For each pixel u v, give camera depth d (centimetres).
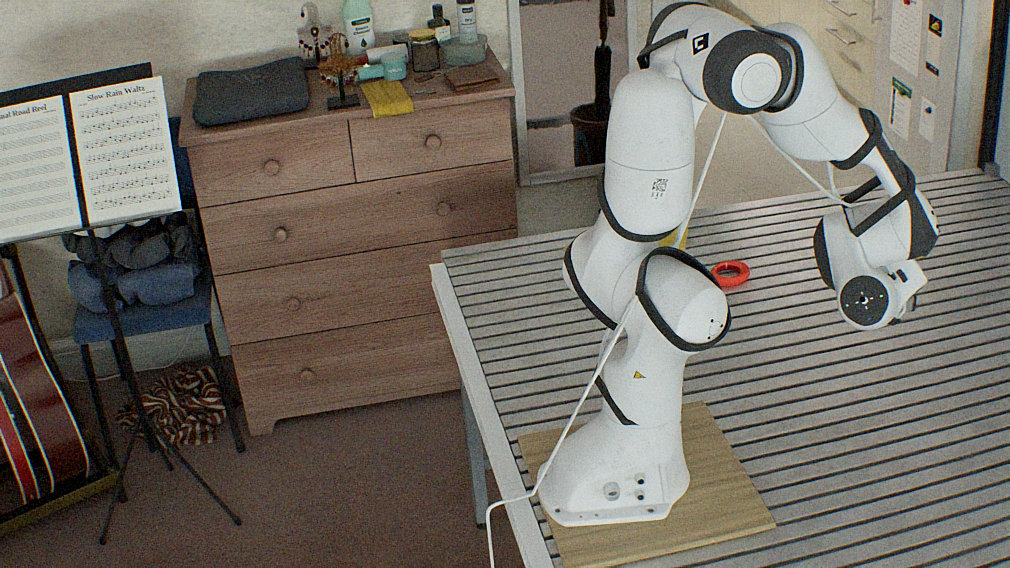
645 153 135.2
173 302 277.7
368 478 287.7
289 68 276.7
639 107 133.5
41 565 262.0
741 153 437.1
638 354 147.5
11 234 232.6
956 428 173.4
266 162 265.3
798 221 234.1
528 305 212.9
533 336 203.8
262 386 297.1
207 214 268.7
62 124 230.5
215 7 285.6
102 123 232.2
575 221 342.5
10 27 274.0
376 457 294.7
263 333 288.9
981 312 201.0
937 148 364.8
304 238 277.7
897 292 161.0
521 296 216.1
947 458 167.4
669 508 161.0
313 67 288.1
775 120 142.3
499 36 307.3
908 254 154.4
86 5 276.6
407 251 285.8
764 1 513.2
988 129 244.3
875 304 151.1
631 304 143.7
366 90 271.8
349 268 284.7
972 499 158.9
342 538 269.0
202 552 266.1
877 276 151.3
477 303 214.7
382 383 304.6
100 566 262.0
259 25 290.9
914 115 393.1
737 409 182.3
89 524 275.3
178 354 332.8
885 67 407.7
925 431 173.7
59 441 252.9
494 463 177.6
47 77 283.8
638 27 314.3
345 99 265.5
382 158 271.4
